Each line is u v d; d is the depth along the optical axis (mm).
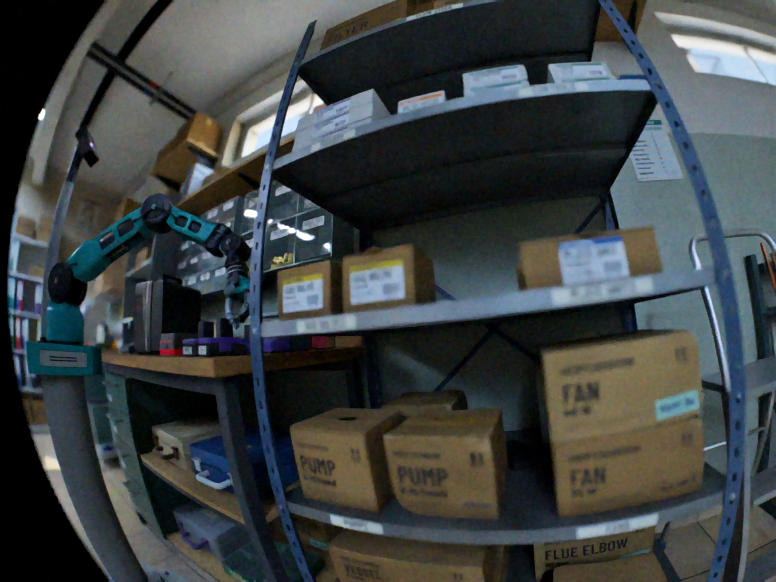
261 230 526
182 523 507
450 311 436
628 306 870
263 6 923
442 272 1010
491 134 618
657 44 1007
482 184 860
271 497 516
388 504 470
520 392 912
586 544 547
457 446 438
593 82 453
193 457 504
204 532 492
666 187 920
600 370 415
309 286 519
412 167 717
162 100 1057
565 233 959
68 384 225
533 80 862
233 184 1085
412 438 454
